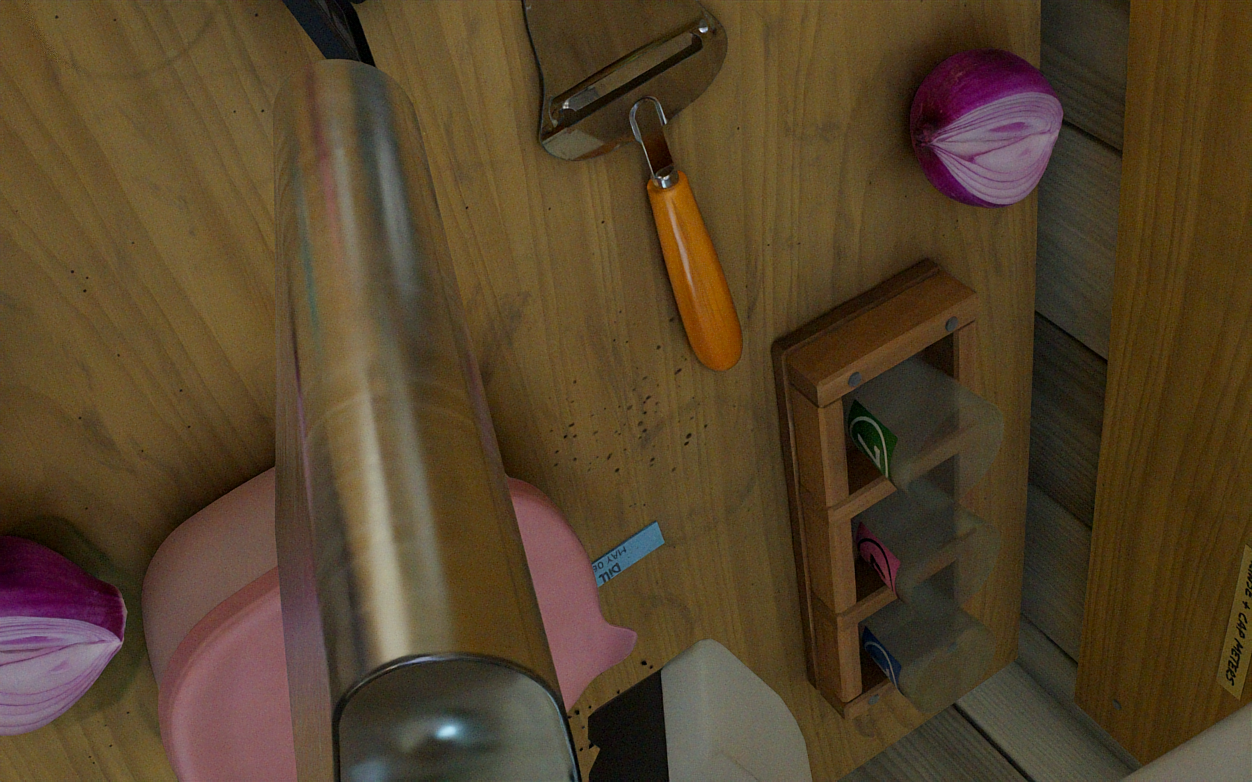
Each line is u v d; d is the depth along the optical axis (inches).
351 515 5.16
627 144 22.89
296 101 7.48
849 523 29.31
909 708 37.86
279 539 9.12
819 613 31.73
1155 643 33.66
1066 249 31.24
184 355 20.90
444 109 21.19
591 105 22.57
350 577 4.95
